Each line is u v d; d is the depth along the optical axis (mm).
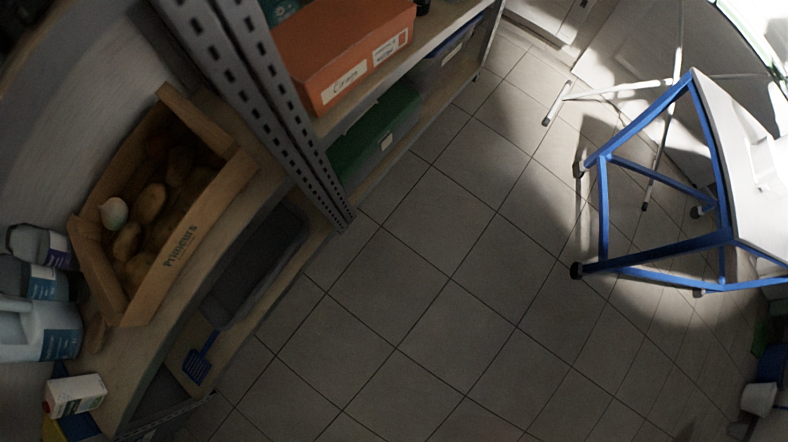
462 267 969
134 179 481
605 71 1063
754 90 474
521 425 815
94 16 93
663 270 958
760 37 254
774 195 287
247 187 483
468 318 924
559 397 838
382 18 458
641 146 1124
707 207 903
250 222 474
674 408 774
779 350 611
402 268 967
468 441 804
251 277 849
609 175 1073
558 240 995
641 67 896
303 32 449
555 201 1036
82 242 339
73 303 396
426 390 859
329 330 910
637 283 947
